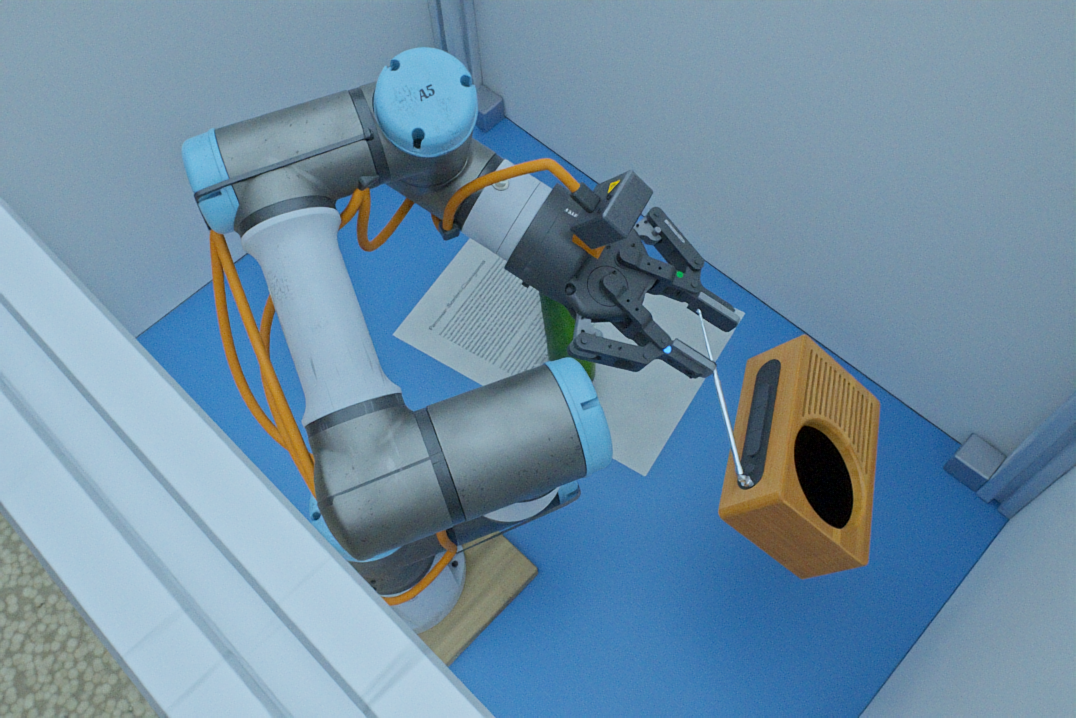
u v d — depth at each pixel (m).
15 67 0.794
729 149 0.958
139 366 0.192
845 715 0.876
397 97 0.561
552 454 0.553
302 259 0.563
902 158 0.799
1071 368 0.818
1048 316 0.798
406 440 0.546
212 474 0.180
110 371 0.192
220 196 0.562
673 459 1.006
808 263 0.988
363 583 0.170
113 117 0.896
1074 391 0.834
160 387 0.190
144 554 0.174
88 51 0.835
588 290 0.683
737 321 0.707
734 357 1.064
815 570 0.699
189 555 0.182
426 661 0.162
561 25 1.026
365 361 0.565
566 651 0.912
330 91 1.092
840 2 0.739
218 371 1.077
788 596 0.931
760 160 0.935
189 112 0.959
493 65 1.187
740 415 0.732
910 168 0.800
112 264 1.007
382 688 0.160
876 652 0.903
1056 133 0.678
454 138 0.569
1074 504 0.698
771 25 0.807
